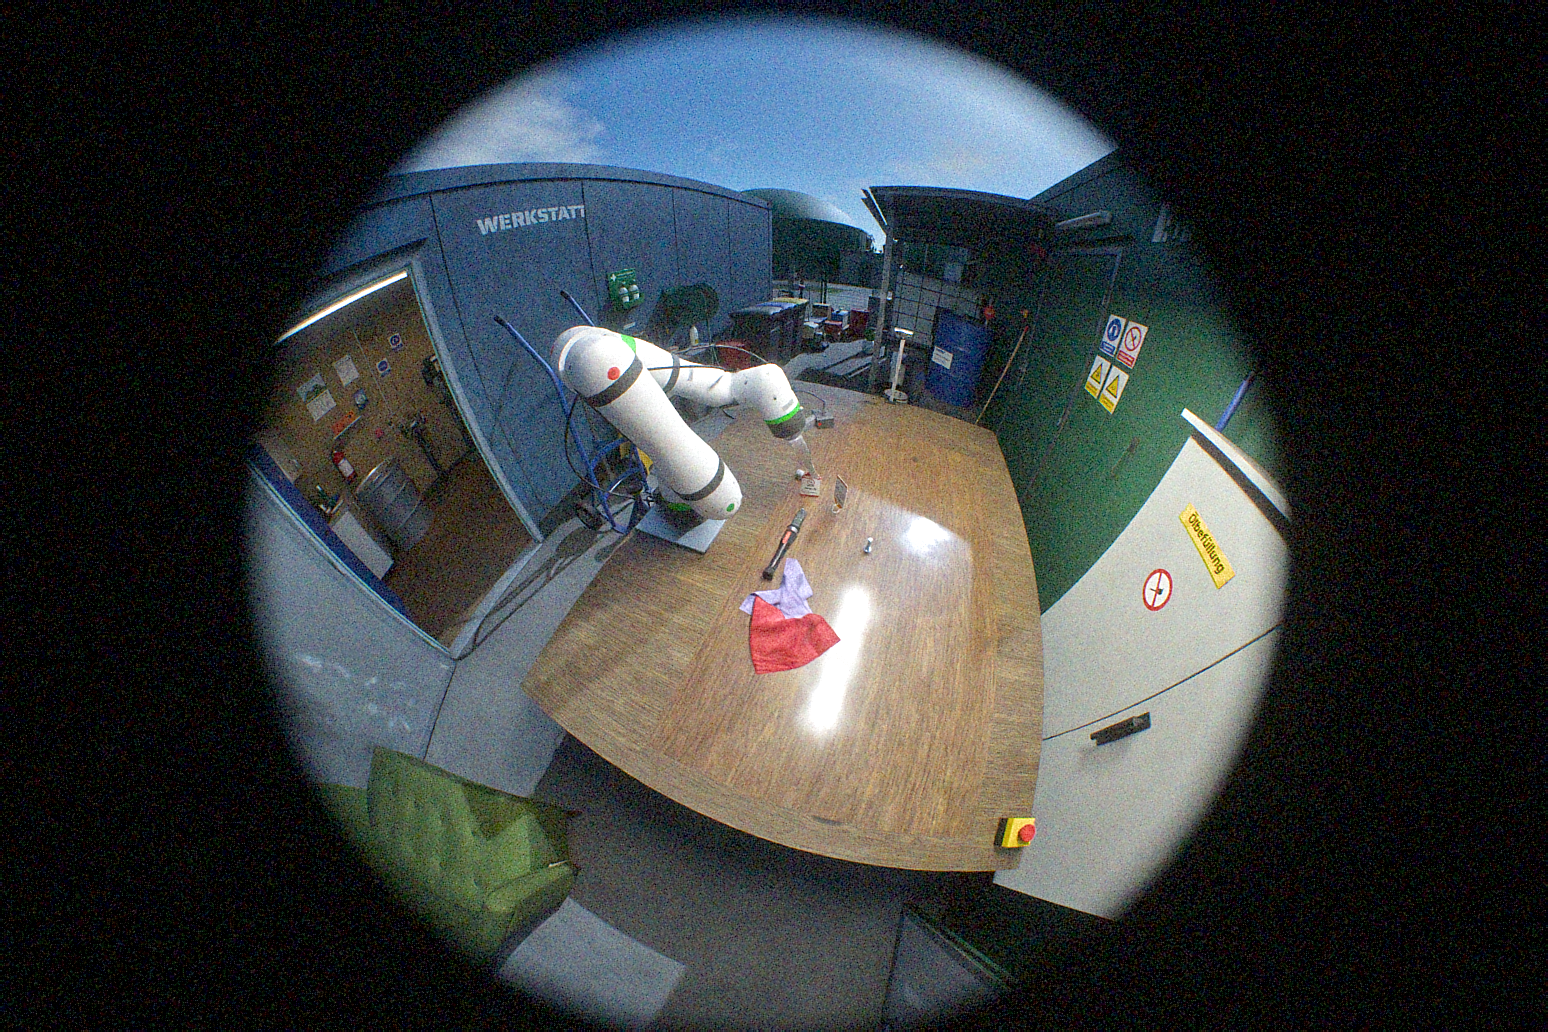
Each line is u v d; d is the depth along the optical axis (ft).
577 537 6.566
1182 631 0.713
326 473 3.451
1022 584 2.578
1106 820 0.615
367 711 1.750
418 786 1.500
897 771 1.634
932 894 1.992
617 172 3.484
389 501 5.139
